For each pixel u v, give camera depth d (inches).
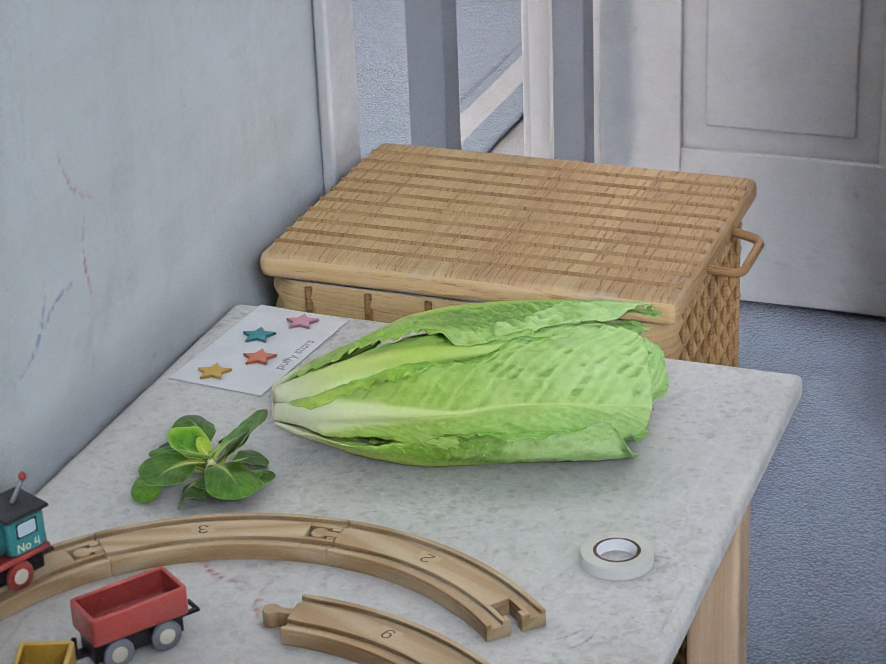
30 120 58.78
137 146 64.64
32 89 58.69
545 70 111.08
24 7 57.82
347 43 77.19
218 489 57.95
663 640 52.00
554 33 104.02
